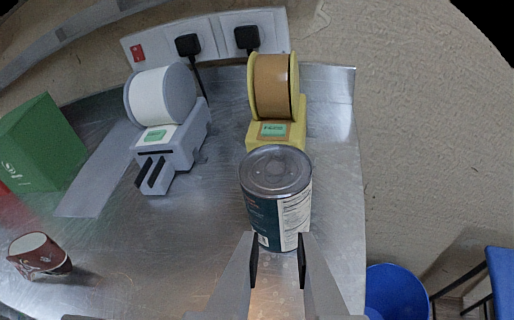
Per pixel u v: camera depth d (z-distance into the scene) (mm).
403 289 833
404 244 776
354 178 335
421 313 739
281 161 235
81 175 459
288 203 225
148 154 369
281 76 259
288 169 230
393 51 298
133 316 305
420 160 485
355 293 268
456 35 191
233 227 334
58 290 347
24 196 498
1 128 347
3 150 359
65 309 330
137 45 359
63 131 430
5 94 477
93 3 279
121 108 526
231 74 418
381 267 809
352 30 292
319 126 396
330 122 397
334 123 394
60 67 425
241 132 420
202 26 317
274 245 287
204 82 443
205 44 349
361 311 258
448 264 792
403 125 428
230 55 363
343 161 352
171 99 317
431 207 596
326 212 319
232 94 459
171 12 319
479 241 628
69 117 559
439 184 520
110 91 481
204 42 345
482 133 343
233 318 86
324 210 321
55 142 421
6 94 478
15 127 322
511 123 267
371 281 887
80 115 552
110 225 380
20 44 327
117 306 315
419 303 759
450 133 390
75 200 426
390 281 859
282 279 291
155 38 349
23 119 332
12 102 512
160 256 336
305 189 222
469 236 630
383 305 989
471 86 270
